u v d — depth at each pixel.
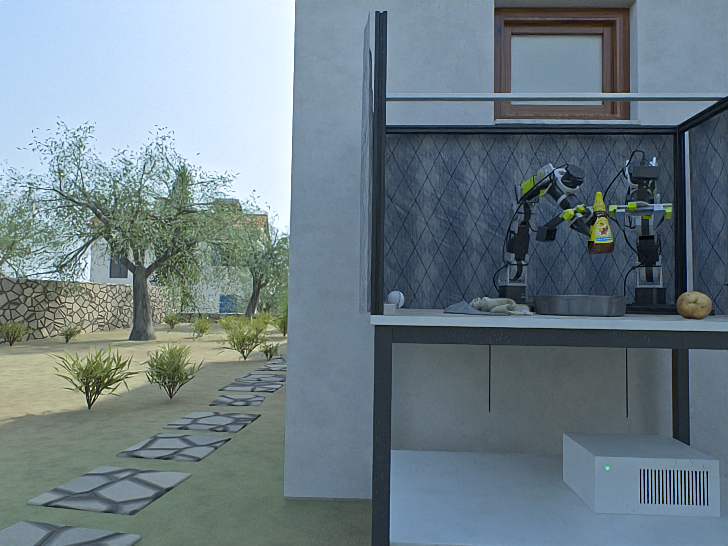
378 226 1.247
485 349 2.141
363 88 1.345
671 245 2.087
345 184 2.190
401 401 2.140
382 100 1.255
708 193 1.916
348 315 2.163
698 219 1.964
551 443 2.115
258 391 4.504
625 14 2.259
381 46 1.269
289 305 2.172
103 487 2.198
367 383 2.147
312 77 2.217
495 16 2.274
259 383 4.876
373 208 1.243
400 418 2.137
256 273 14.254
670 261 2.083
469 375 2.137
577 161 2.102
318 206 2.189
